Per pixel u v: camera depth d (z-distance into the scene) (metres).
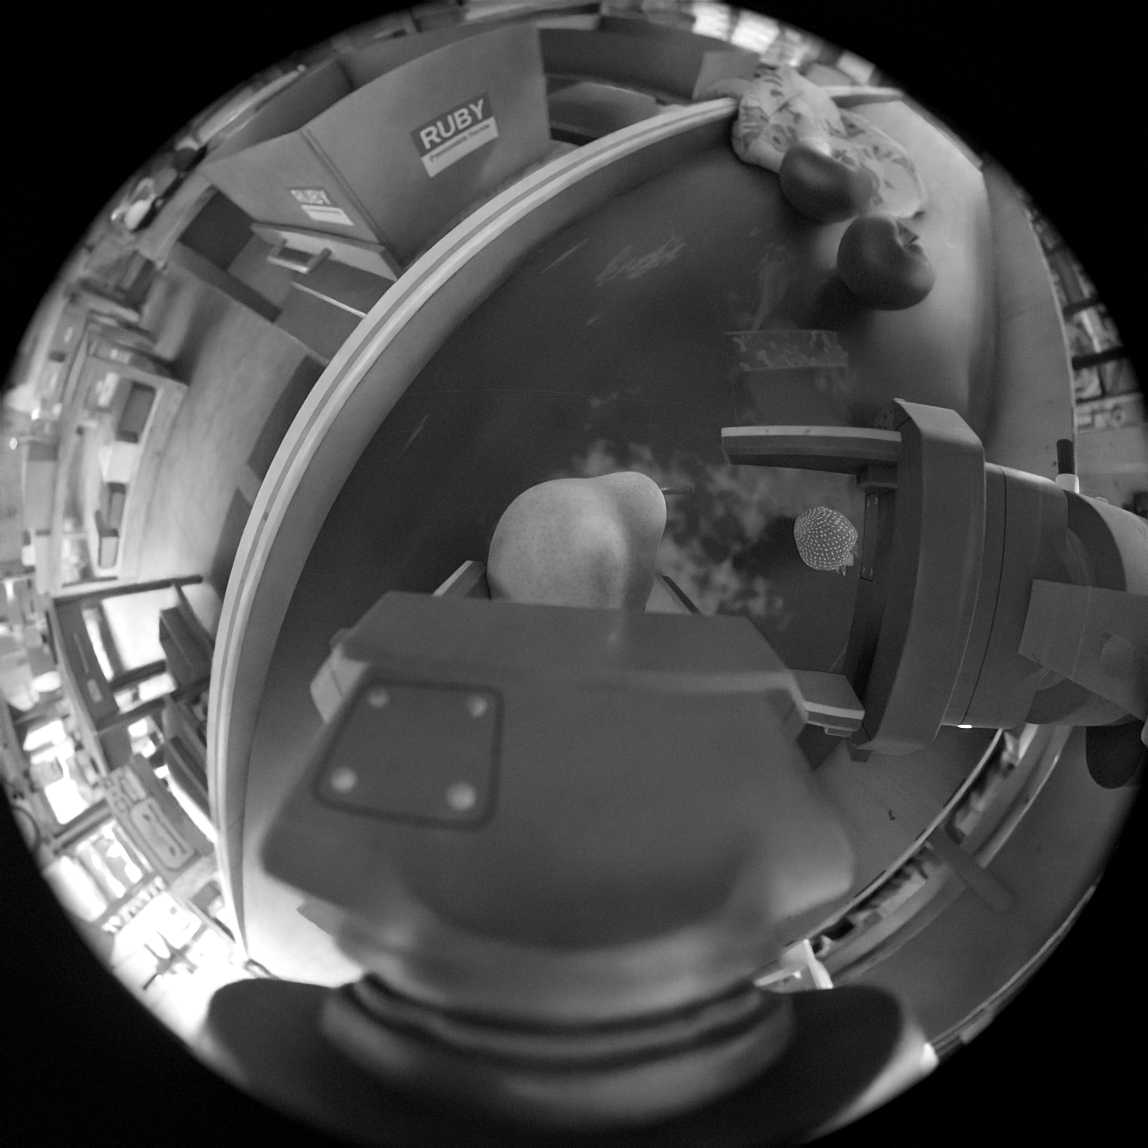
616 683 0.054
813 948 0.787
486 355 0.159
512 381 0.162
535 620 0.067
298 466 0.139
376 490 0.172
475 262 0.132
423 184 0.154
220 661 0.158
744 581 0.173
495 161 0.171
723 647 0.063
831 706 0.083
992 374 0.126
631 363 0.158
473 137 0.127
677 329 0.153
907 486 0.062
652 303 0.151
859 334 0.143
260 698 0.216
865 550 0.099
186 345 0.847
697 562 0.172
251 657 0.182
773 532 0.168
